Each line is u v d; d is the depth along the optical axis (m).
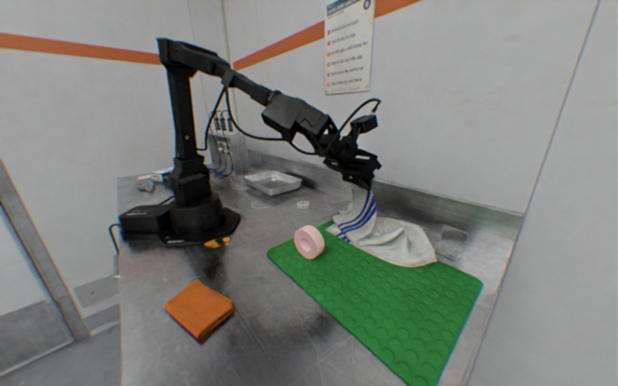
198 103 1.336
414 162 0.650
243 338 0.302
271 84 1.115
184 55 0.397
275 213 0.682
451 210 0.520
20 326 1.047
